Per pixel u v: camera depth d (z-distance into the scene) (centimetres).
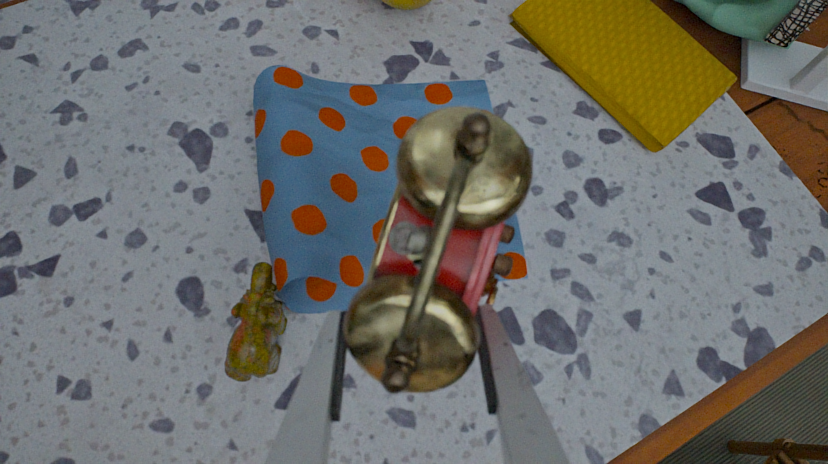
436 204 12.3
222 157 29.8
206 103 31.0
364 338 13.0
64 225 27.7
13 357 25.1
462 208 12.3
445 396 26.2
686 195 31.5
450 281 13.7
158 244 27.7
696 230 30.7
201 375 25.6
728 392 27.7
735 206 31.5
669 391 27.1
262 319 24.0
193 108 30.8
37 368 25.0
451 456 25.2
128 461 23.9
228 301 27.0
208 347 26.1
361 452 24.9
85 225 27.8
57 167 28.8
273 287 25.0
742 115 34.0
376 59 33.2
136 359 25.6
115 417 24.6
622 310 28.5
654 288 29.1
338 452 24.8
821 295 29.8
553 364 27.2
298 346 26.4
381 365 13.2
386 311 12.5
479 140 11.9
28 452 23.7
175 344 26.0
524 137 32.0
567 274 29.0
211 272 27.4
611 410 26.6
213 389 25.4
